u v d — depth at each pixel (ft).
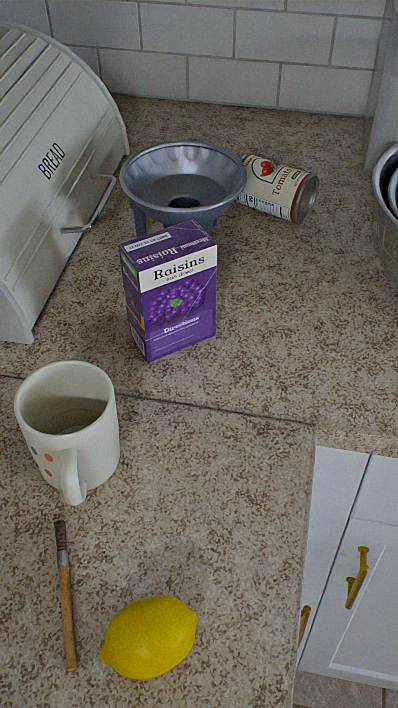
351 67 3.276
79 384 1.919
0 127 2.400
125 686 1.560
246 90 3.467
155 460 1.995
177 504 1.892
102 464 1.849
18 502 1.898
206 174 2.628
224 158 2.582
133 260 1.988
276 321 2.407
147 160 2.586
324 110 3.464
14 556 1.785
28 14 3.396
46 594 1.713
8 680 1.570
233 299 2.489
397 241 2.182
